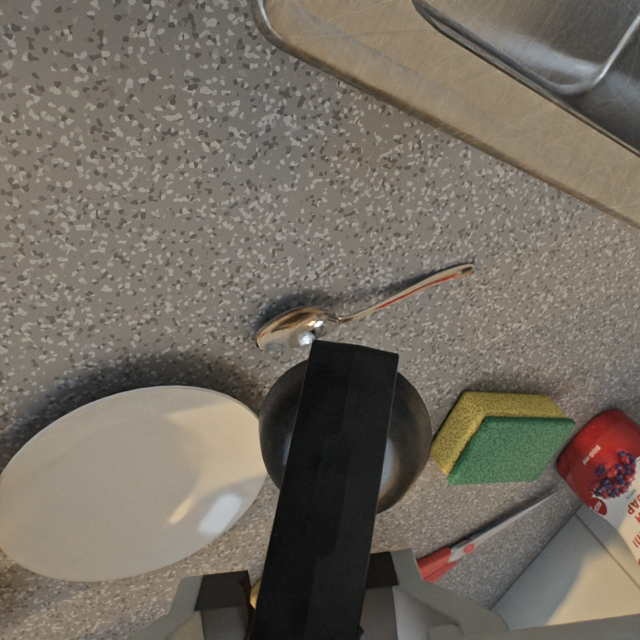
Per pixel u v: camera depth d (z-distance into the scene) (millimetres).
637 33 568
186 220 307
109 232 295
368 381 150
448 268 396
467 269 399
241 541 468
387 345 413
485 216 384
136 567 408
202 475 403
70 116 261
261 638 126
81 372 332
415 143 335
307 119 303
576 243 431
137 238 303
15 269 287
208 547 456
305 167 317
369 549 134
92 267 302
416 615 130
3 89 246
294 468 141
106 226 293
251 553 481
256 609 129
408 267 382
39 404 332
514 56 537
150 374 350
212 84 277
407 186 348
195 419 369
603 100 571
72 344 320
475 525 599
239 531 460
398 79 306
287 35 274
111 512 390
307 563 132
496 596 712
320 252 350
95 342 325
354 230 351
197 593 142
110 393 347
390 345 414
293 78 289
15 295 294
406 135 330
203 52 268
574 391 536
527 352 478
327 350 153
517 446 476
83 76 255
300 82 292
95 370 335
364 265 368
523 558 684
